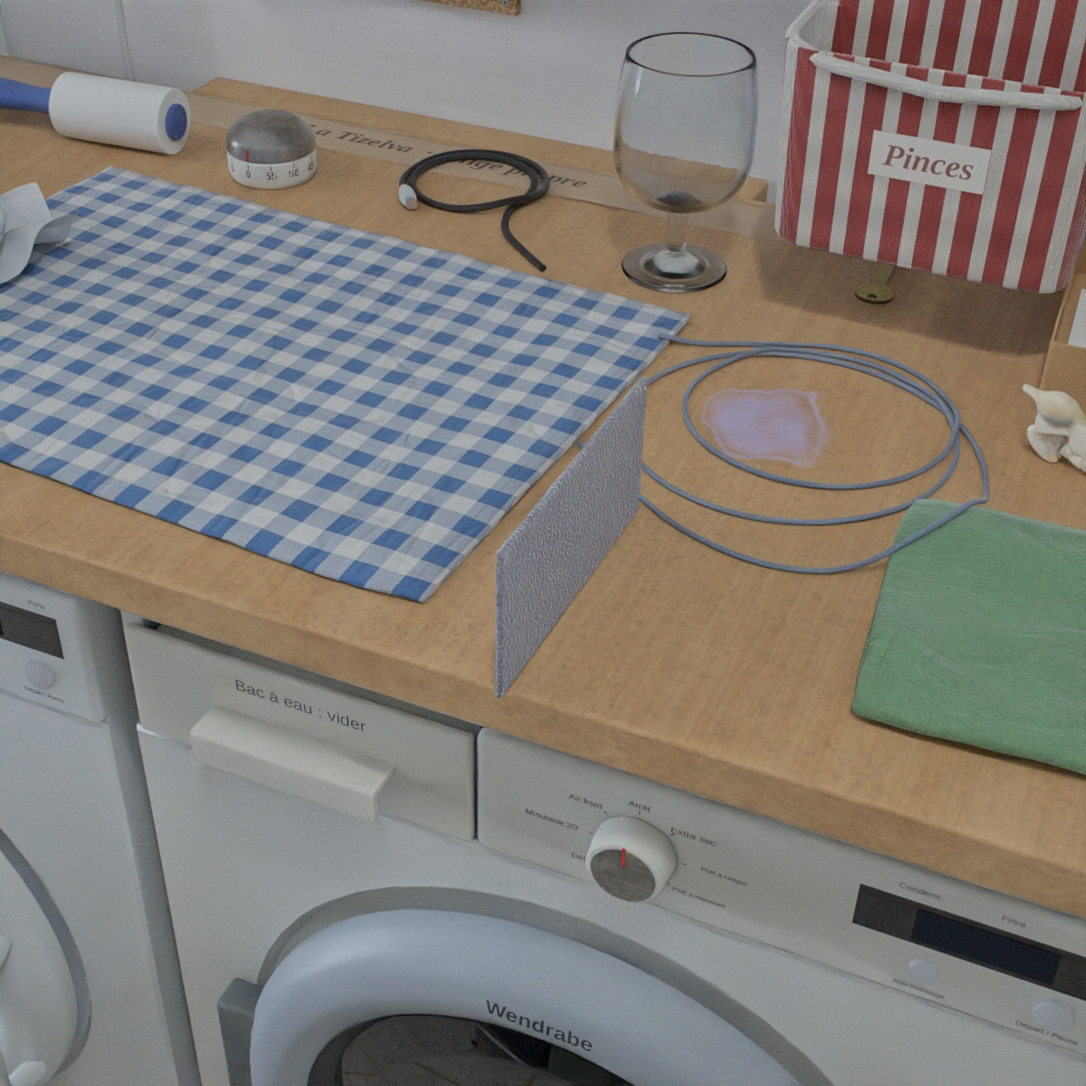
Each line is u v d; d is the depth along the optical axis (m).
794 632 0.799
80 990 1.206
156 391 0.969
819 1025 0.862
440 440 0.929
